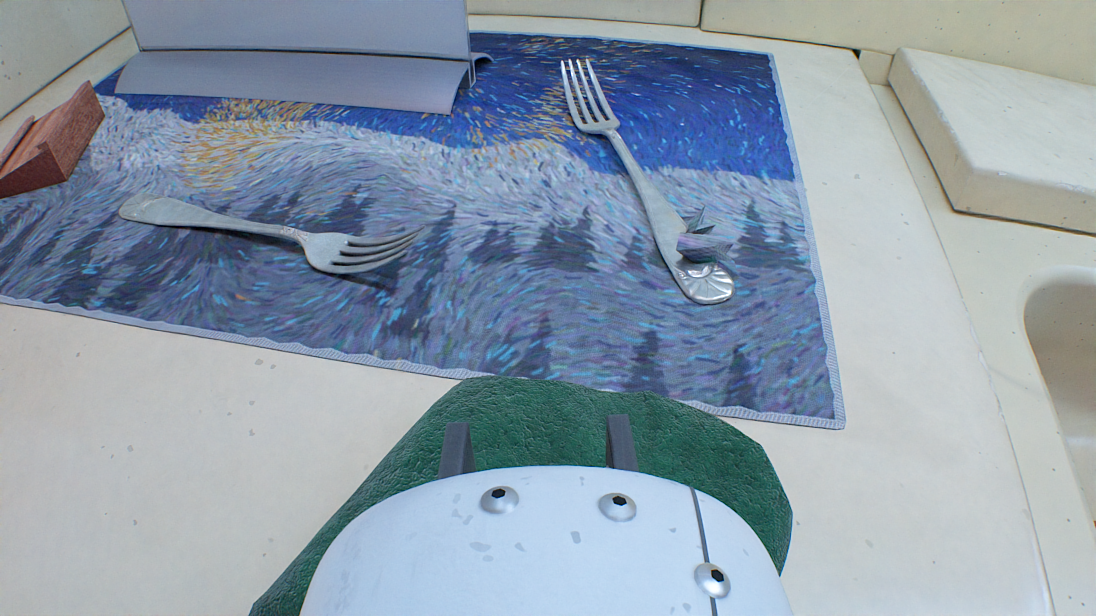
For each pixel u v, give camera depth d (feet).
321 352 0.790
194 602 0.557
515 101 1.257
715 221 0.962
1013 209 1.063
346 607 0.235
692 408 0.692
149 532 0.609
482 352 0.785
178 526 0.616
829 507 0.627
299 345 0.799
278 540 0.611
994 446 0.665
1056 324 1.068
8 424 0.701
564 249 0.925
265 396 0.744
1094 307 1.020
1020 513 0.601
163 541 0.602
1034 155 1.064
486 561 0.233
